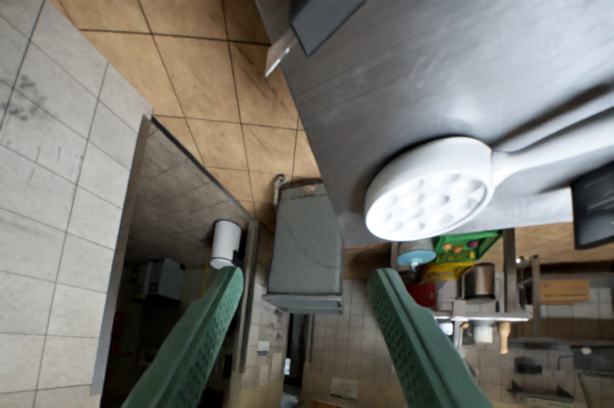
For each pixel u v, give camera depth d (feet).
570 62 0.497
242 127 3.441
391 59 0.545
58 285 2.373
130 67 2.700
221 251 6.189
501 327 3.658
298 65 0.579
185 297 10.918
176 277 10.592
